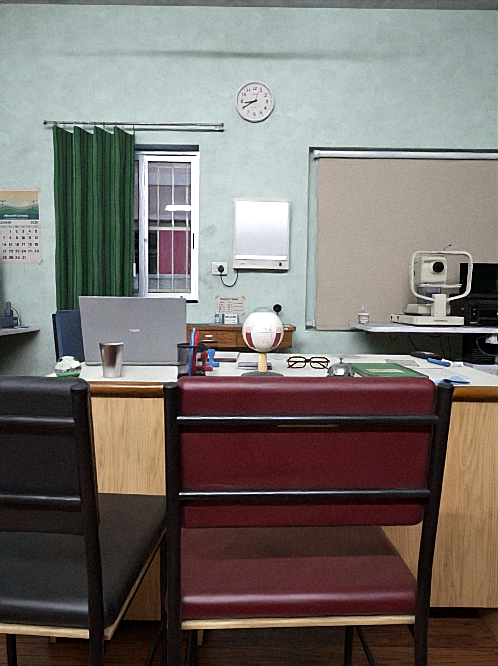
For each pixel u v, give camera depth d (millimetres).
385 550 870
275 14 3219
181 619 743
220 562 823
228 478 688
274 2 3163
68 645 1270
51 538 898
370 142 3275
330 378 679
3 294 3344
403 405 677
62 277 3217
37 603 716
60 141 3151
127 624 1355
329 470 694
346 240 3387
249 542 892
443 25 3223
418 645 732
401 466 699
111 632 716
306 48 3233
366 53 3235
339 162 3351
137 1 3171
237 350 3371
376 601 745
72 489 665
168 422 643
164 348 1490
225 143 3275
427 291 2904
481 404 1234
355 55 3236
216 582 765
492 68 3242
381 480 702
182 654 1243
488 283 3189
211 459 680
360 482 701
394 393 673
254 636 1313
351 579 778
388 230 3382
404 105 3258
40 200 3301
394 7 3200
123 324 1446
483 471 1246
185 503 694
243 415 655
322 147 3291
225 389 659
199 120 3265
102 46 3233
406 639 1309
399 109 3260
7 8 3216
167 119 3265
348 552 861
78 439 625
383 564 824
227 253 3325
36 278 3337
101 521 969
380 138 3273
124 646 1269
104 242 3251
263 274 3335
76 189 3145
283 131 3270
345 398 670
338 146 3277
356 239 3387
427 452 698
